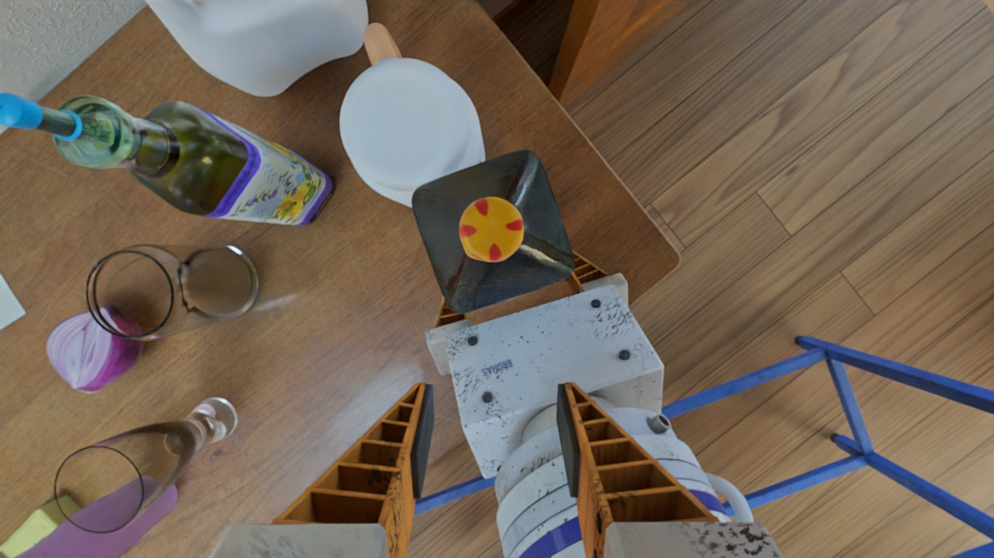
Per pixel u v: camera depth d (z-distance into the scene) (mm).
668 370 1303
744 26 1254
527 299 514
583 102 1268
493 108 504
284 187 400
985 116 1260
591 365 270
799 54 1257
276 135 507
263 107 506
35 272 518
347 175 509
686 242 1285
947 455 1308
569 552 191
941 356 1294
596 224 509
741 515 246
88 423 526
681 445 229
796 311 1292
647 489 106
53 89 507
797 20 1252
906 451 1309
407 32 501
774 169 1273
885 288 1286
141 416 525
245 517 530
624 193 507
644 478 117
